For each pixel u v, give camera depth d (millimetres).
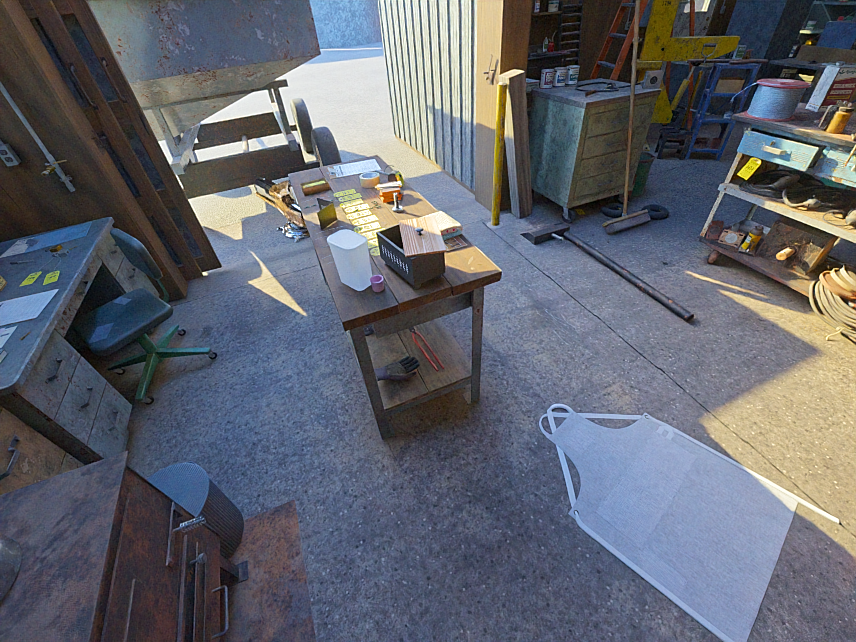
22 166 2002
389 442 1787
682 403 1823
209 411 2003
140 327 1890
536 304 2477
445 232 1532
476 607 1274
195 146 4884
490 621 1241
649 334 2193
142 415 2013
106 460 878
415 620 1259
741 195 2320
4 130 1886
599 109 2687
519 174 3095
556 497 1535
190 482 1340
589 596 1271
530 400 1908
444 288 1306
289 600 1325
